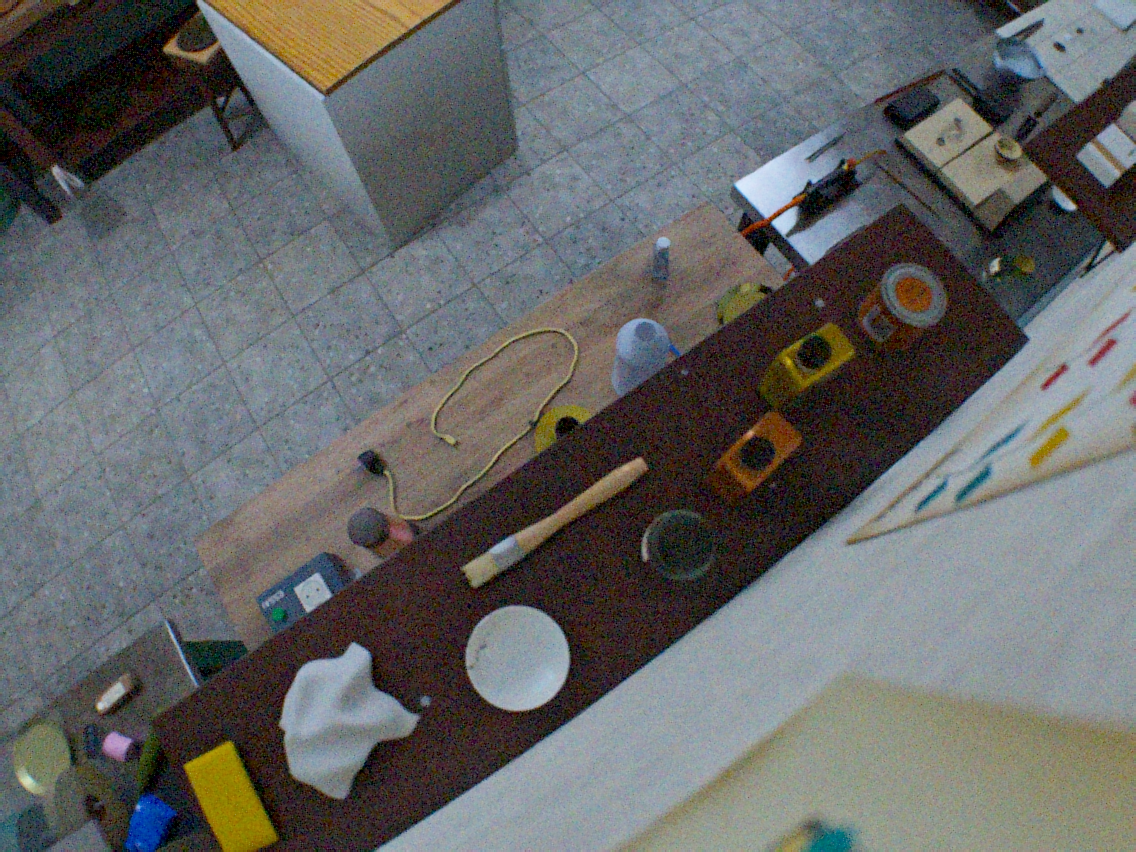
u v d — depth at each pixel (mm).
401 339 2186
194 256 2323
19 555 1976
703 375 713
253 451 2077
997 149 1299
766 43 2586
